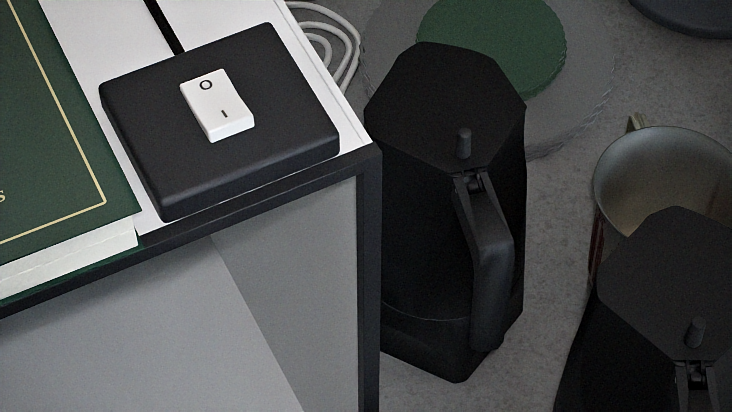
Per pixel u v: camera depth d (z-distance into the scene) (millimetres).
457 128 896
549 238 1107
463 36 1179
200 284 1081
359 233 698
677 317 824
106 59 680
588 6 1212
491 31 1182
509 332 1063
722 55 1203
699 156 1023
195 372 1042
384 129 895
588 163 1144
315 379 946
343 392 885
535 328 1065
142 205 636
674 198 1066
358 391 825
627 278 838
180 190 621
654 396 843
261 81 652
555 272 1091
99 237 607
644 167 1043
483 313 892
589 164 1144
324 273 814
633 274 839
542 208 1122
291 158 634
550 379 1043
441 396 1036
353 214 714
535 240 1106
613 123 1165
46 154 618
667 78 1190
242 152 631
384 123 898
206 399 1030
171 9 697
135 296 1075
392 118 900
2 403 1029
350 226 727
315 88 671
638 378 846
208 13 695
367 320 756
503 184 919
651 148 1027
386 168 908
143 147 633
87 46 684
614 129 1162
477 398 1035
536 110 1154
